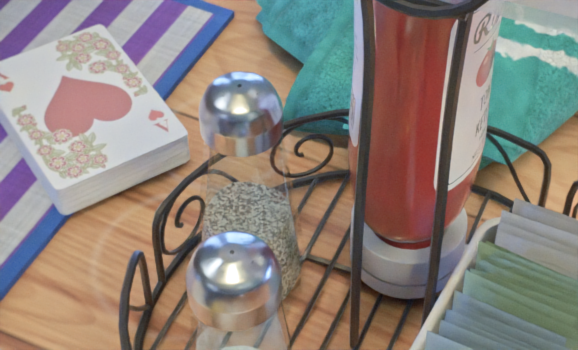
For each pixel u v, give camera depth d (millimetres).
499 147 499
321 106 529
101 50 556
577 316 395
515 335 387
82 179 501
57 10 600
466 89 392
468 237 504
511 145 521
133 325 476
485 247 410
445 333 387
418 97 384
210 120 404
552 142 551
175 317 479
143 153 512
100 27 567
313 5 567
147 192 524
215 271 353
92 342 470
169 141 517
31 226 504
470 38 372
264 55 587
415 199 419
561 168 540
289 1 574
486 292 399
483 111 416
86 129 521
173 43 585
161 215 460
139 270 495
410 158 404
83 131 520
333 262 493
